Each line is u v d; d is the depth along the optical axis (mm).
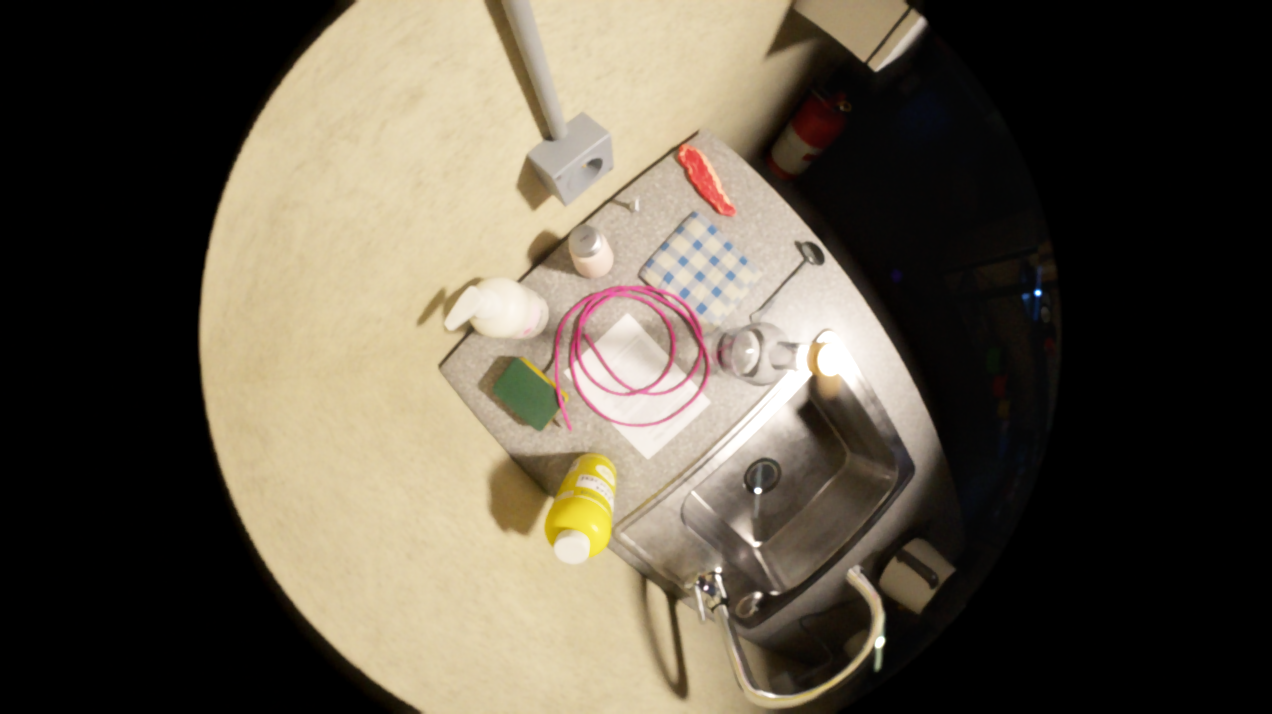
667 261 487
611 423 489
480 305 306
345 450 216
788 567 536
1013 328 929
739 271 487
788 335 492
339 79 76
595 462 442
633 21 192
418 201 213
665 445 488
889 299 1408
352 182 143
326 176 120
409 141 159
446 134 181
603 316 493
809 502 652
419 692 71
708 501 654
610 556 468
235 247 73
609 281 494
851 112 1437
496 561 280
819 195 1420
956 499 482
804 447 657
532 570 310
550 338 492
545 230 443
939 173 1320
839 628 474
